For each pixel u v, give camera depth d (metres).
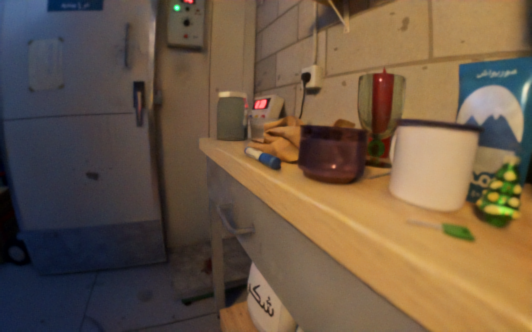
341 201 0.183
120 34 0.879
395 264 0.110
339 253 0.154
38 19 0.678
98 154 0.966
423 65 0.427
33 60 0.718
